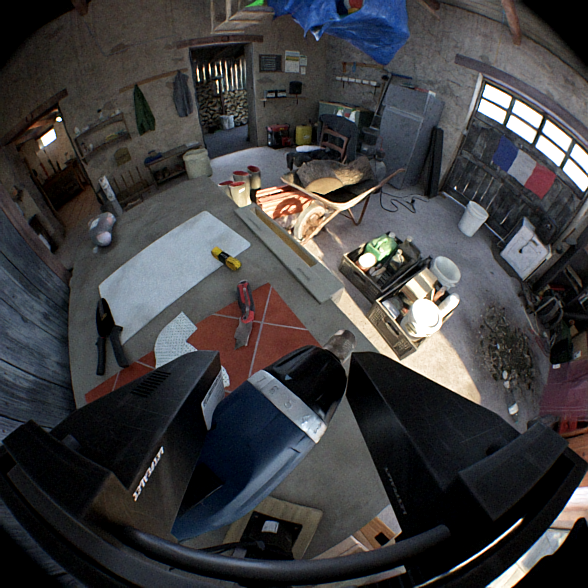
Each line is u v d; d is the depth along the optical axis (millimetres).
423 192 2551
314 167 1398
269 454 61
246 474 55
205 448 60
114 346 358
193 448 51
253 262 529
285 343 413
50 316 385
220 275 505
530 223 1510
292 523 209
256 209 655
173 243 566
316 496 253
